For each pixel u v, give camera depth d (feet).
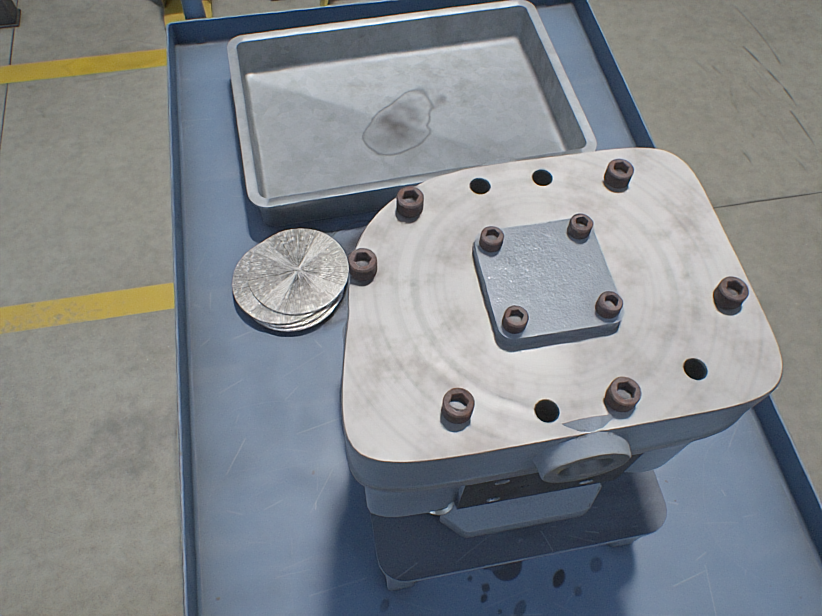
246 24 2.880
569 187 1.383
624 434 1.174
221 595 1.892
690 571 1.951
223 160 2.618
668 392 1.178
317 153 2.632
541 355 1.205
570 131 2.614
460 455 1.117
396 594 1.904
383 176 2.587
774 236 5.761
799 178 6.065
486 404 1.159
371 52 2.874
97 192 5.810
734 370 1.200
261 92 2.776
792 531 2.011
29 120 6.171
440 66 2.871
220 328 2.280
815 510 1.962
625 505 1.765
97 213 5.708
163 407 4.922
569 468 1.246
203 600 1.885
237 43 2.686
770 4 7.165
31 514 4.549
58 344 5.136
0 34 6.682
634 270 1.293
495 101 2.783
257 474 2.053
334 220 2.498
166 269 5.467
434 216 1.341
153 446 4.785
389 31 2.803
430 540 1.713
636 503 1.769
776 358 1.213
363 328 1.222
